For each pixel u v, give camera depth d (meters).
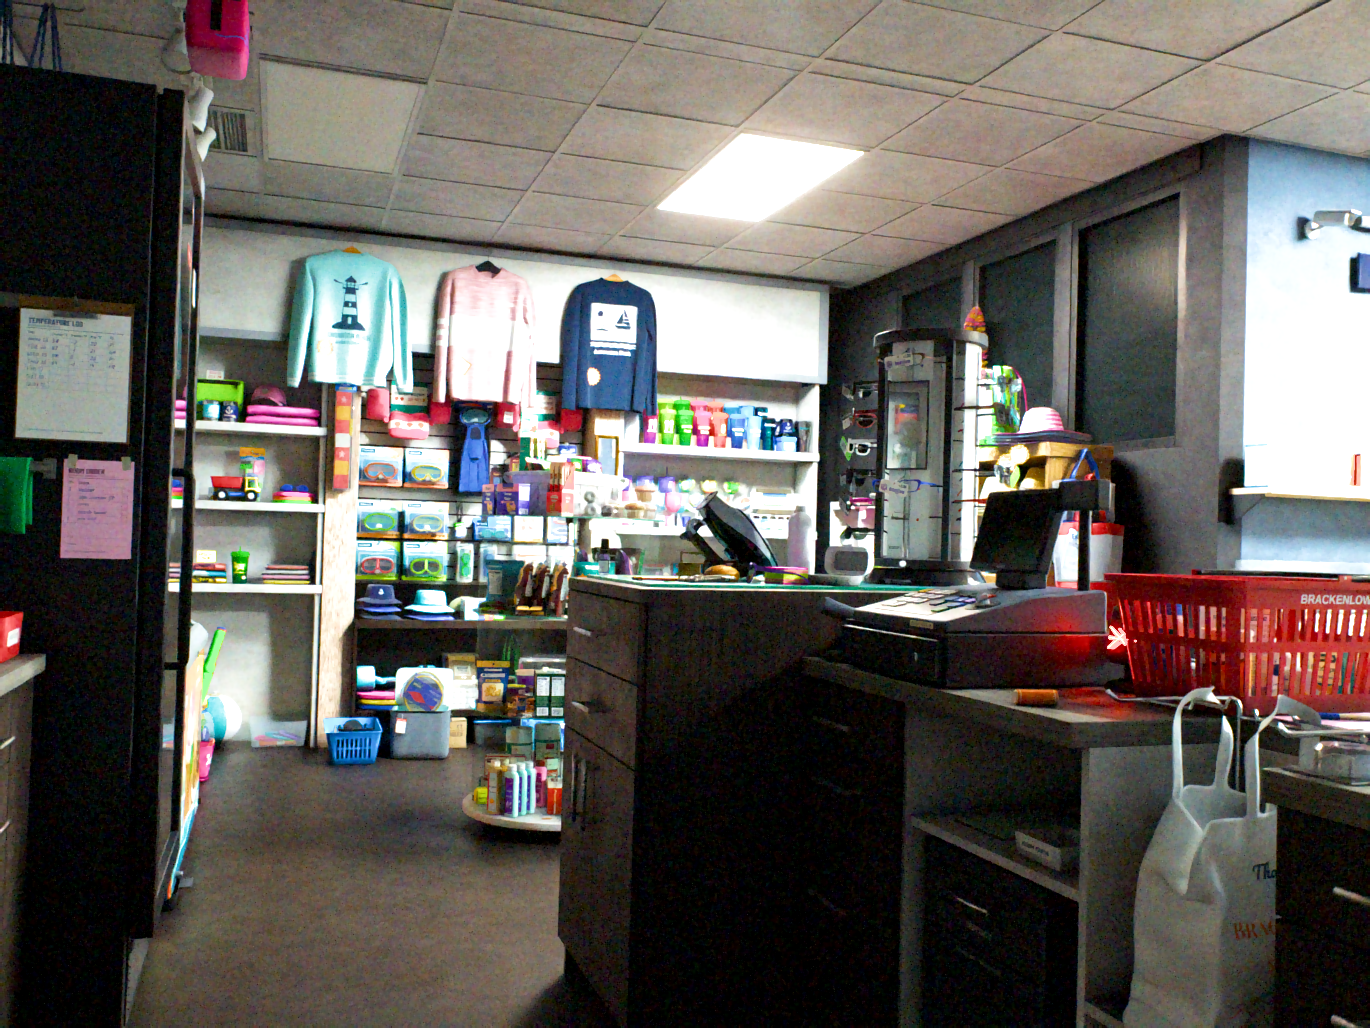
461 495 6.930
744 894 2.630
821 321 7.373
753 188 5.502
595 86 4.335
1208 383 4.655
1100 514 4.947
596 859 2.820
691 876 2.589
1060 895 1.939
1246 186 4.650
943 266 6.543
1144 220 5.108
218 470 6.502
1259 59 3.942
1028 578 2.378
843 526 6.910
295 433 6.360
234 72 3.314
